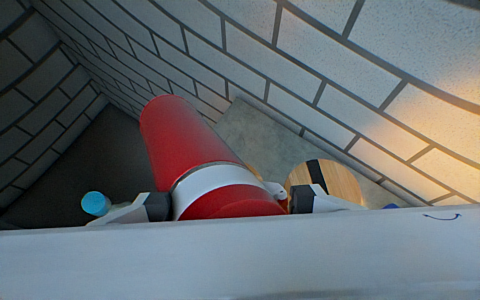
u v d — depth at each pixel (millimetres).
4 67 1067
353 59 448
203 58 672
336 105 554
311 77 529
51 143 1318
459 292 60
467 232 75
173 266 66
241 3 484
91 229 83
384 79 447
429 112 453
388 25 386
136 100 1203
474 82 394
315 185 131
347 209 107
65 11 925
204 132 184
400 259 66
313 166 585
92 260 69
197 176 134
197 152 154
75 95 1286
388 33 392
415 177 602
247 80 648
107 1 731
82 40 1014
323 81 521
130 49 849
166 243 75
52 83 1185
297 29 460
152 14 653
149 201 120
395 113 490
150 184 1398
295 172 581
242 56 588
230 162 147
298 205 123
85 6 821
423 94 434
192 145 162
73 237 79
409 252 68
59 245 75
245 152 685
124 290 60
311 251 70
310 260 67
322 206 118
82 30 950
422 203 667
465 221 80
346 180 584
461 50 375
